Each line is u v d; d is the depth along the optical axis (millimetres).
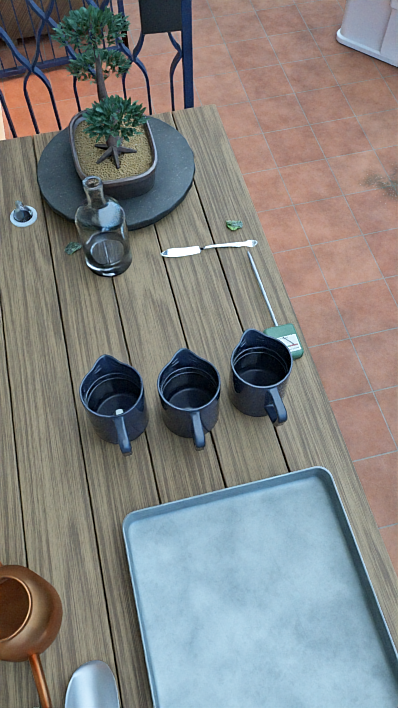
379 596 818
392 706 752
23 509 877
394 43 2603
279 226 2236
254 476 899
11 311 1044
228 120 2515
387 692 760
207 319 1034
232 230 1130
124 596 819
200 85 2623
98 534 859
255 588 819
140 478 899
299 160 2401
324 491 883
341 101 2568
